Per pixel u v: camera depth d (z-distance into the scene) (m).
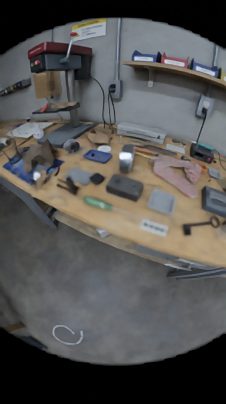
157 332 0.556
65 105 0.444
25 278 0.821
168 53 0.324
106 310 0.725
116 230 0.319
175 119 0.607
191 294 0.779
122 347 0.459
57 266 0.957
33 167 0.474
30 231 1.156
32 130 0.748
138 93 0.571
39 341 0.386
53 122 0.828
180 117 0.585
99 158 0.512
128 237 0.319
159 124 0.672
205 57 0.259
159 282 0.894
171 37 0.236
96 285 0.876
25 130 0.767
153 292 0.834
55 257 1.012
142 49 0.348
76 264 0.990
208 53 0.231
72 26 0.243
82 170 0.462
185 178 0.458
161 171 0.465
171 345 0.425
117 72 0.490
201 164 0.506
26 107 0.897
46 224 1.175
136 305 0.759
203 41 0.184
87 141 0.617
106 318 0.672
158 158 0.502
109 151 0.554
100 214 0.349
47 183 0.419
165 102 0.555
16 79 0.639
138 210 0.361
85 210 0.355
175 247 0.288
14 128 0.882
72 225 1.062
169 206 0.368
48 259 0.989
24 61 0.478
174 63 0.290
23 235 1.114
